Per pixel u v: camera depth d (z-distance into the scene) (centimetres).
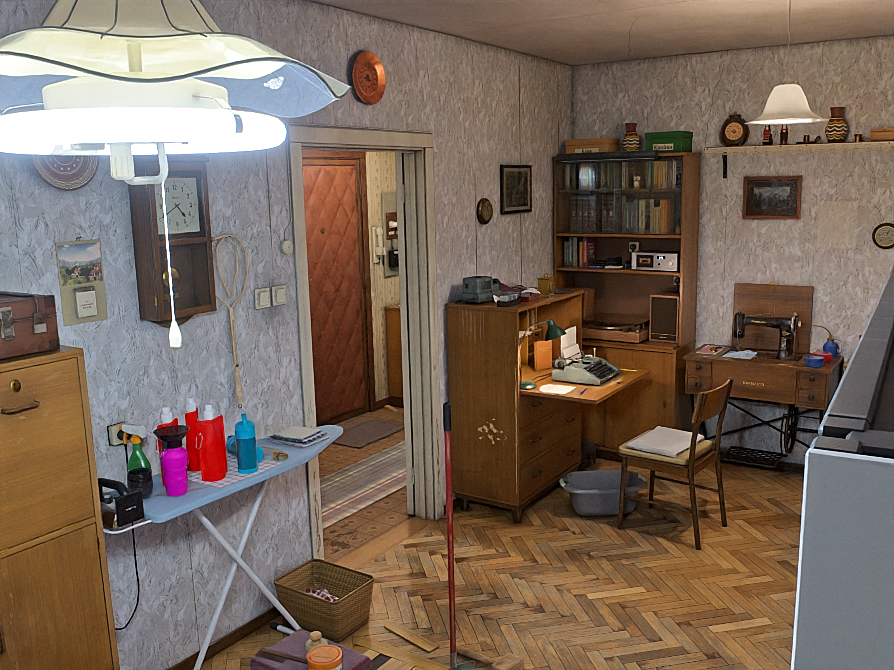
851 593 24.5
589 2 356.1
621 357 524.2
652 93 525.4
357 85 368.2
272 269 336.4
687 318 517.4
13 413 208.3
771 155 491.7
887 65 449.7
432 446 446.4
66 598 224.7
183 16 78.2
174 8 78.0
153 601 299.0
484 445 446.1
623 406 529.0
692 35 442.3
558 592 370.5
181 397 302.8
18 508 211.2
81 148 89.3
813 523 24.7
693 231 513.8
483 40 447.4
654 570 389.0
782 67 480.0
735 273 515.2
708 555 402.9
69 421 221.7
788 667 307.5
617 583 377.4
